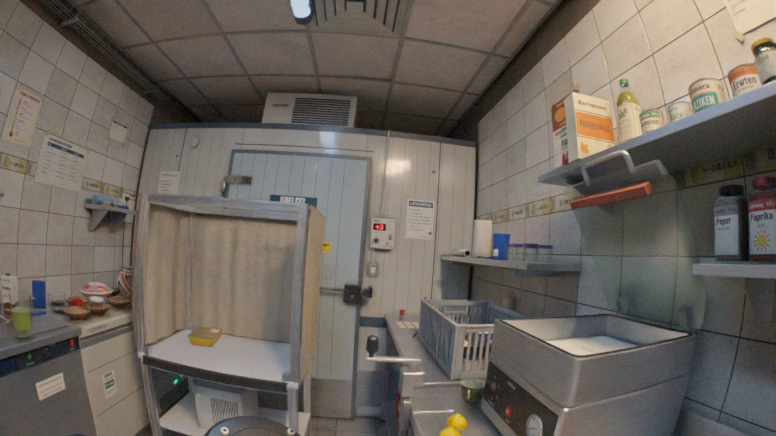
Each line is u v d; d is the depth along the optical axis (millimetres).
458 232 2457
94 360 1047
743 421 329
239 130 2320
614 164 757
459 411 844
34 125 969
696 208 619
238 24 1601
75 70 1195
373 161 2419
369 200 2398
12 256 894
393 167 2432
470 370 1165
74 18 918
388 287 2376
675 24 593
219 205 1353
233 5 1411
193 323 1876
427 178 2455
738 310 444
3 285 632
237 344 1741
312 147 2374
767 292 361
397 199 2421
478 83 2273
